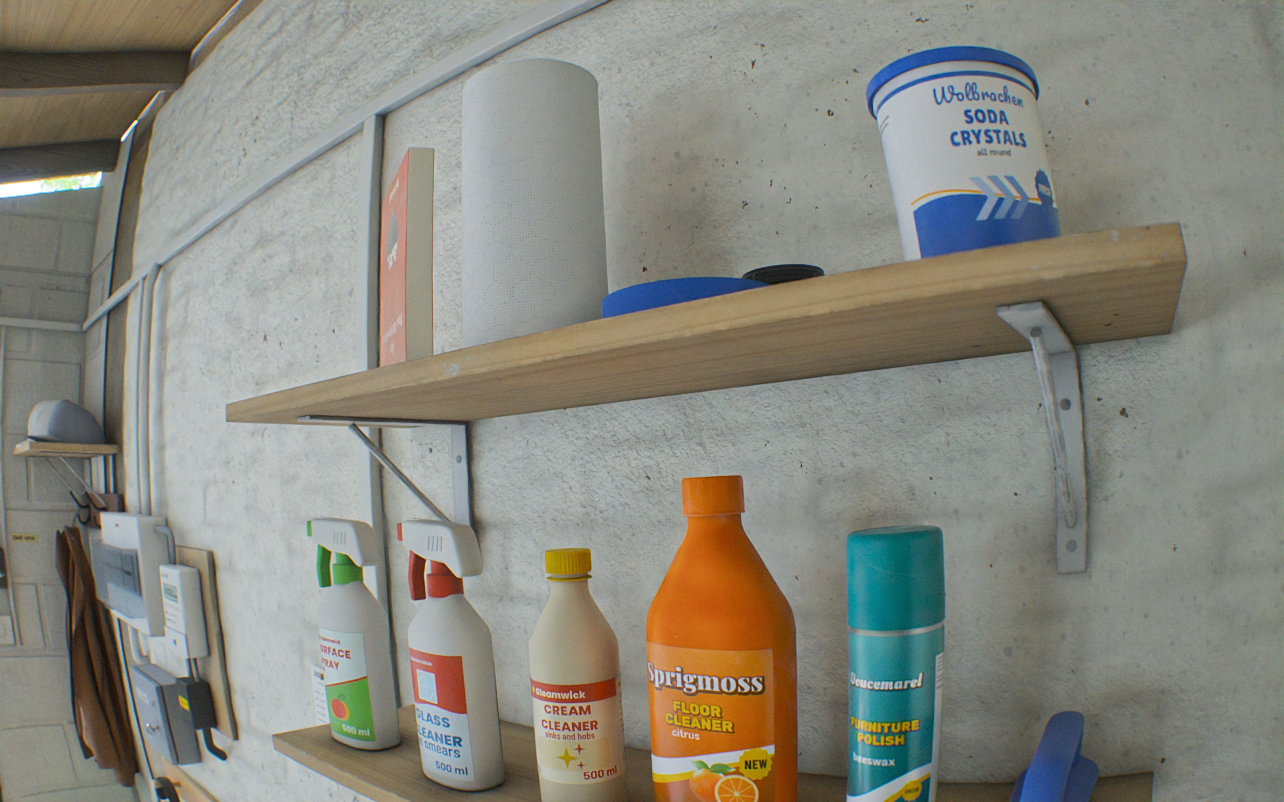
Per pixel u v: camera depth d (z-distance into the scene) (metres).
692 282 0.458
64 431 1.537
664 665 0.488
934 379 0.559
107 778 1.762
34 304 1.811
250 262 1.201
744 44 0.667
